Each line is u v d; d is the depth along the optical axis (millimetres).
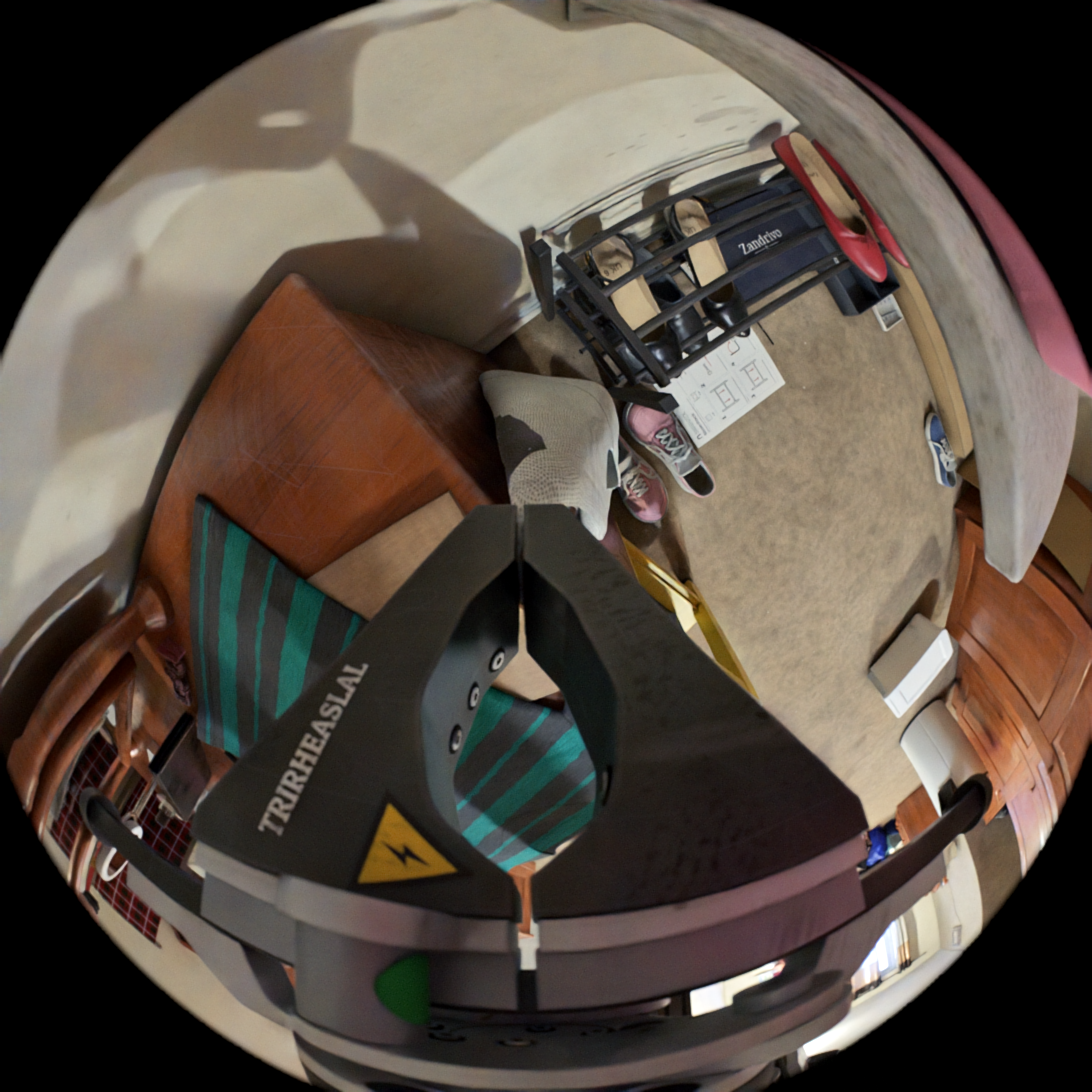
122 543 199
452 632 59
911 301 594
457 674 63
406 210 190
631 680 53
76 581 142
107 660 150
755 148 313
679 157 302
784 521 969
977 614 790
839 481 913
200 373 170
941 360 636
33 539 69
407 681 52
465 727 70
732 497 951
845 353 768
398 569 202
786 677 1183
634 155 263
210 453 181
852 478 905
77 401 71
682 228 418
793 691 1210
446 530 193
